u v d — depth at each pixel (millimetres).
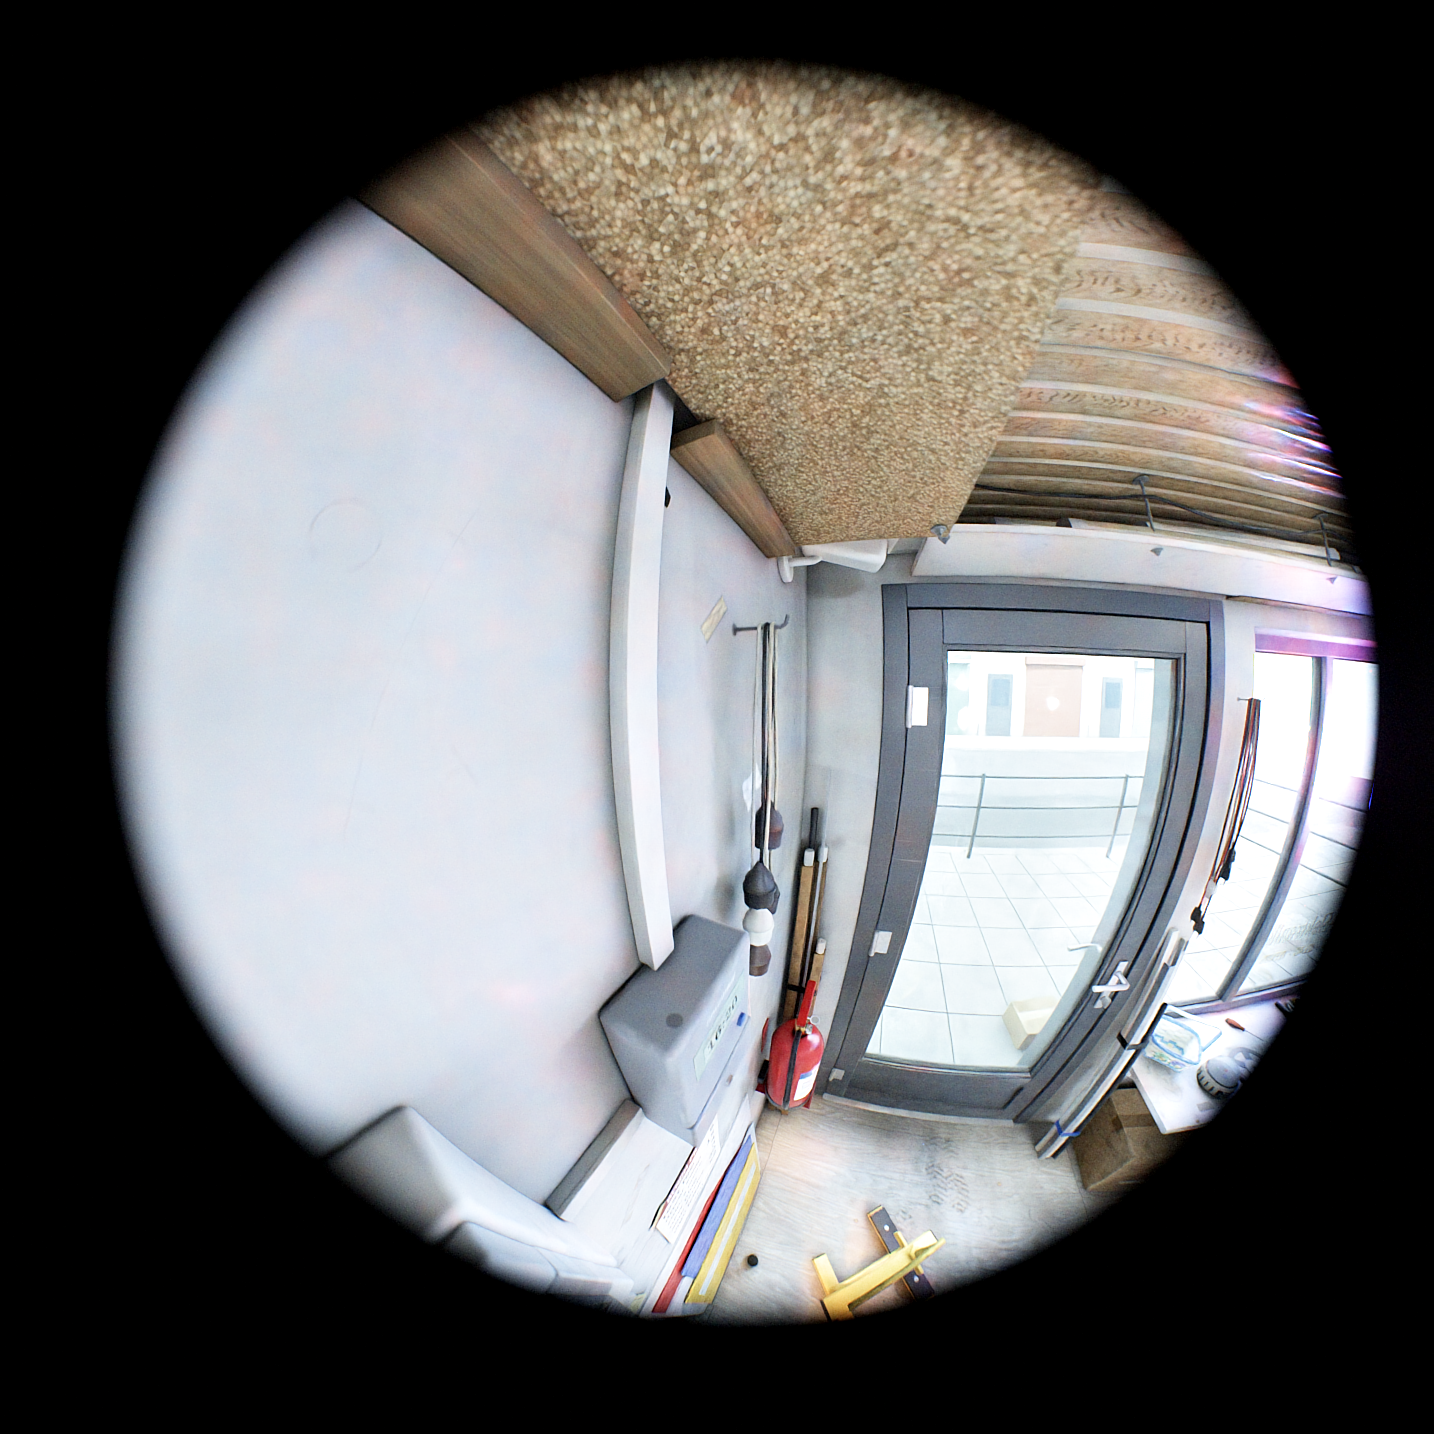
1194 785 330
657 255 65
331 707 50
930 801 648
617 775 170
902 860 674
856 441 199
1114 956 387
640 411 158
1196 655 331
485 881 94
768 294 87
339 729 52
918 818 660
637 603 166
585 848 149
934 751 645
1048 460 303
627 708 163
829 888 750
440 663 85
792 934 793
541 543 121
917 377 126
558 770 137
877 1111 627
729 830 334
